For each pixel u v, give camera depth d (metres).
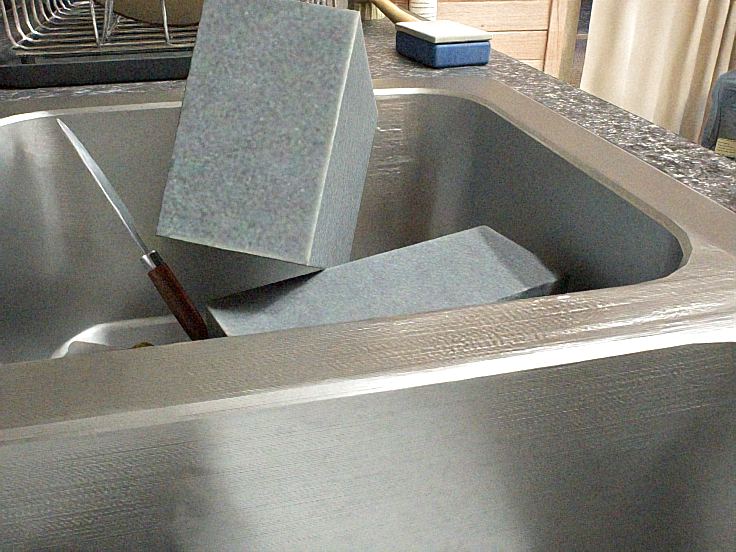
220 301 0.366
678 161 0.405
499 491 0.243
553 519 0.257
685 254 0.294
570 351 0.226
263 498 0.219
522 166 0.465
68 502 0.202
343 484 0.224
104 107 0.507
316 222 0.329
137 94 0.538
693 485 0.263
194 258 0.572
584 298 0.255
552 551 0.265
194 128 0.333
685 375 0.241
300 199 0.329
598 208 0.377
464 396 0.221
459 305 0.364
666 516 0.270
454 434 0.227
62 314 0.548
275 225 0.330
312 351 0.224
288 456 0.214
